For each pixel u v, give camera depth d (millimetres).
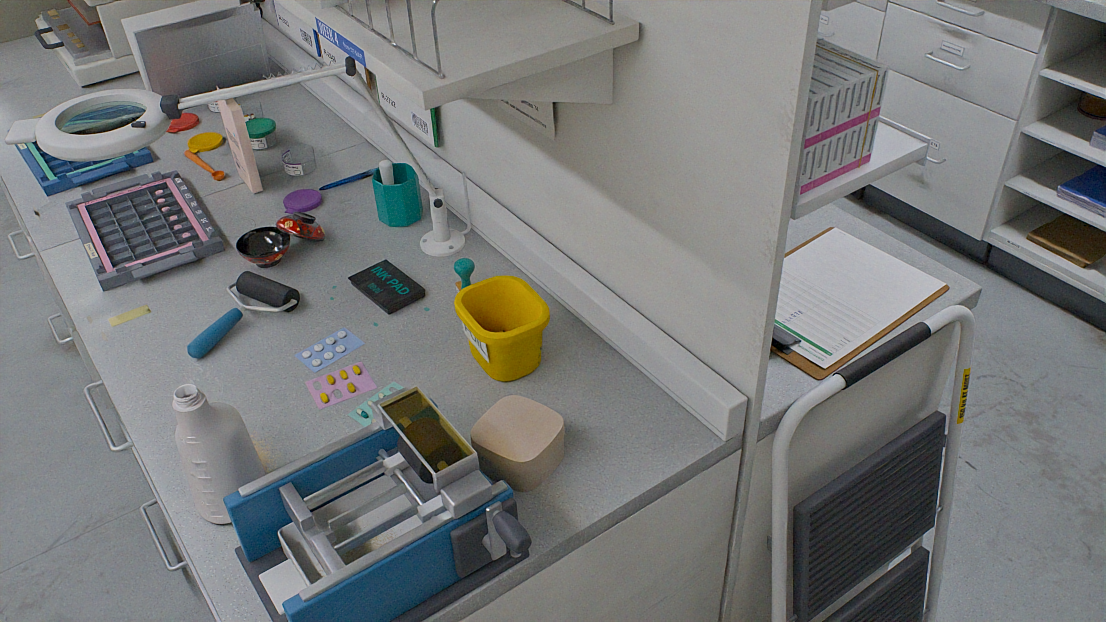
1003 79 2642
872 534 1507
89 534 2284
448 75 985
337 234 1620
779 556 1368
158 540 2140
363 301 1471
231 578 1076
